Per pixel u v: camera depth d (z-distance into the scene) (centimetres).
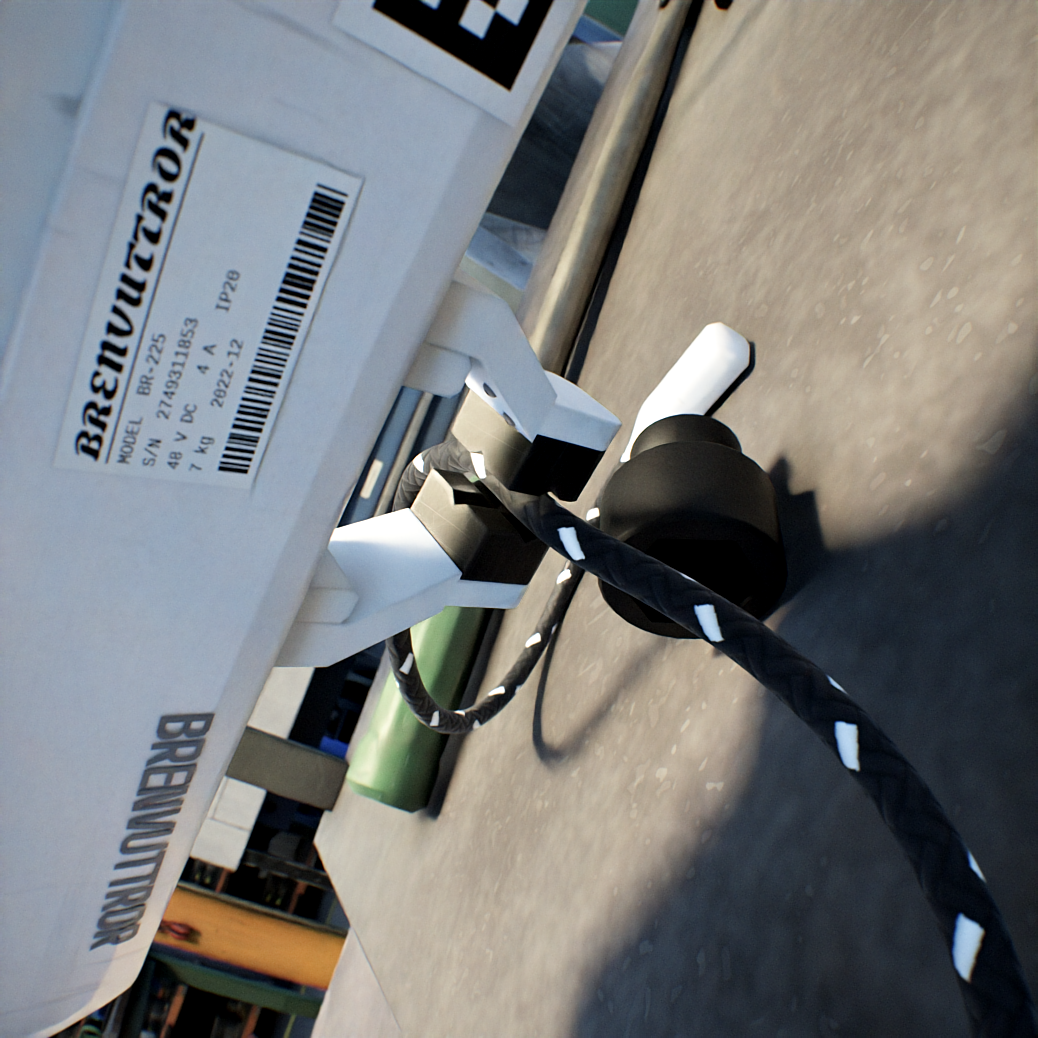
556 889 19.8
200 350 7.4
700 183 32.1
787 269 21.8
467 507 12.7
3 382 6.7
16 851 9.5
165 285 6.9
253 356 7.7
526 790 24.0
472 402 12.9
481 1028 20.3
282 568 9.4
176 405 7.6
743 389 21.4
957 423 13.4
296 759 49.4
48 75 5.8
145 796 10.2
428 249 8.1
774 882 13.1
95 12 5.7
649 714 19.2
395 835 34.8
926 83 18.6
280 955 247.5
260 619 9.6
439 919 26.1
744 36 34.6
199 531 8.5
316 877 225.4
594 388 34.3
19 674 8.3
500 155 8.0
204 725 10.0
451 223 8.1
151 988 466.8
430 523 13.3
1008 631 10.9
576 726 22.6
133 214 6.5
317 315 7.9
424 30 6.8
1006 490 11.9
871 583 13.9
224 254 7.0
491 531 12.4
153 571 8.5
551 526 12.3
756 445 19.6
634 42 62.9
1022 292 13.1
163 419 7.6
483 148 7.8
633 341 31.9
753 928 13.1
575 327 37.7
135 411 7.4
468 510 12.7
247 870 495.1
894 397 15.3
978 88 16.4
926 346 15.0
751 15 35.0
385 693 31.7
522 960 19.8
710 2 43.6
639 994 15.0
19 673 8.2
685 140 36.8
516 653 29.8
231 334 7.5
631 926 16.2
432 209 7.9
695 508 14.8
